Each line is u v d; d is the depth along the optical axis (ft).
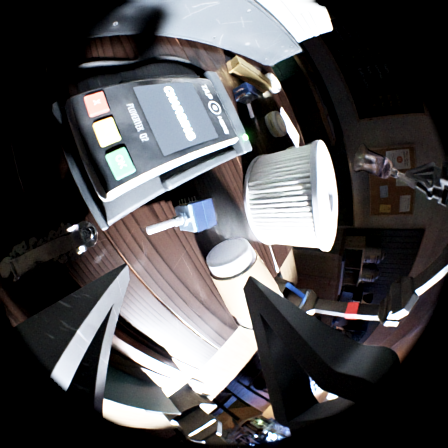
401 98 1.667
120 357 0.248
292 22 0.357
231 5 0.229
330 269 5.331
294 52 0.689
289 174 0.514
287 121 1.044
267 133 0.816
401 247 3.696
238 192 0.636
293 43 0.556
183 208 0.408
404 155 2.558
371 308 0.797
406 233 3.374
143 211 0.391
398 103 1.854
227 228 0.594
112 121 0.220
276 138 0.888
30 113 0.248
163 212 0.430
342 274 4.980
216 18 0.304
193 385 0.937
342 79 2.746
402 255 3.722
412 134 2.003
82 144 0.195
